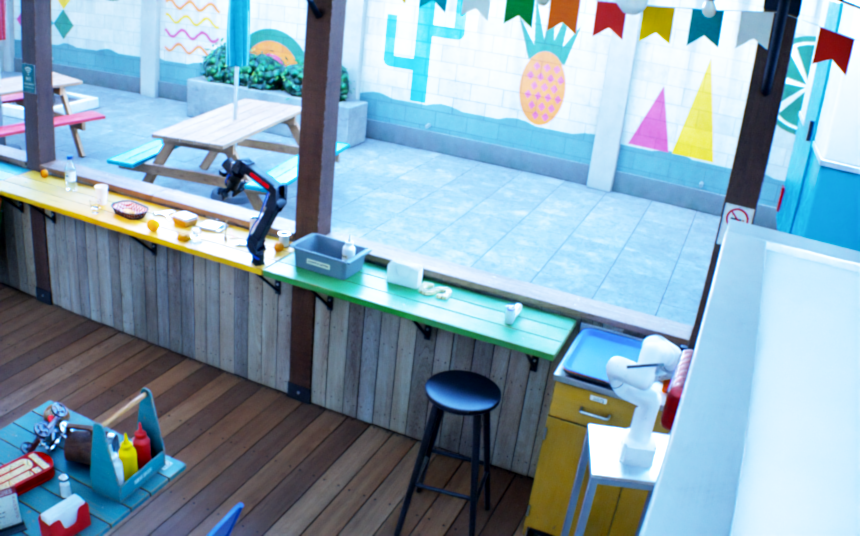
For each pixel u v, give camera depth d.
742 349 0.463
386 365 4.229
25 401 4.227
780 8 2.527
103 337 4.971
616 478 2.780
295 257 3.911
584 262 6.906
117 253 4.842
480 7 3.374
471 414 3.292
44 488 2.555
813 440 0.389
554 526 3.552
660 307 6.183
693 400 0.405
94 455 2.502
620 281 6.592
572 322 3.637
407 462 4.122
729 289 0.547
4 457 2.666
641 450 2.820
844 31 4.672
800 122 6.242
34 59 4.639
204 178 6.853
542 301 3.711
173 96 11.182
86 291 5.088
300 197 4.110
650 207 8.561
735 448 0.366
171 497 3.672
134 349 4.881
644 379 2.625
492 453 4.126
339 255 4.029
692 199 8.597
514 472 4.118
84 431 2.686
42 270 5.210
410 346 4.127
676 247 7.482
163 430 4.153
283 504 3.722
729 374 0.433
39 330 4.956
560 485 3.468
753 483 0.353
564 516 3.512
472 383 3.486
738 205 3.196
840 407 0.422
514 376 3.923
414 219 7.500
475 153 9.530
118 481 2.508
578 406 3.308
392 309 3.614
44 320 5.083
